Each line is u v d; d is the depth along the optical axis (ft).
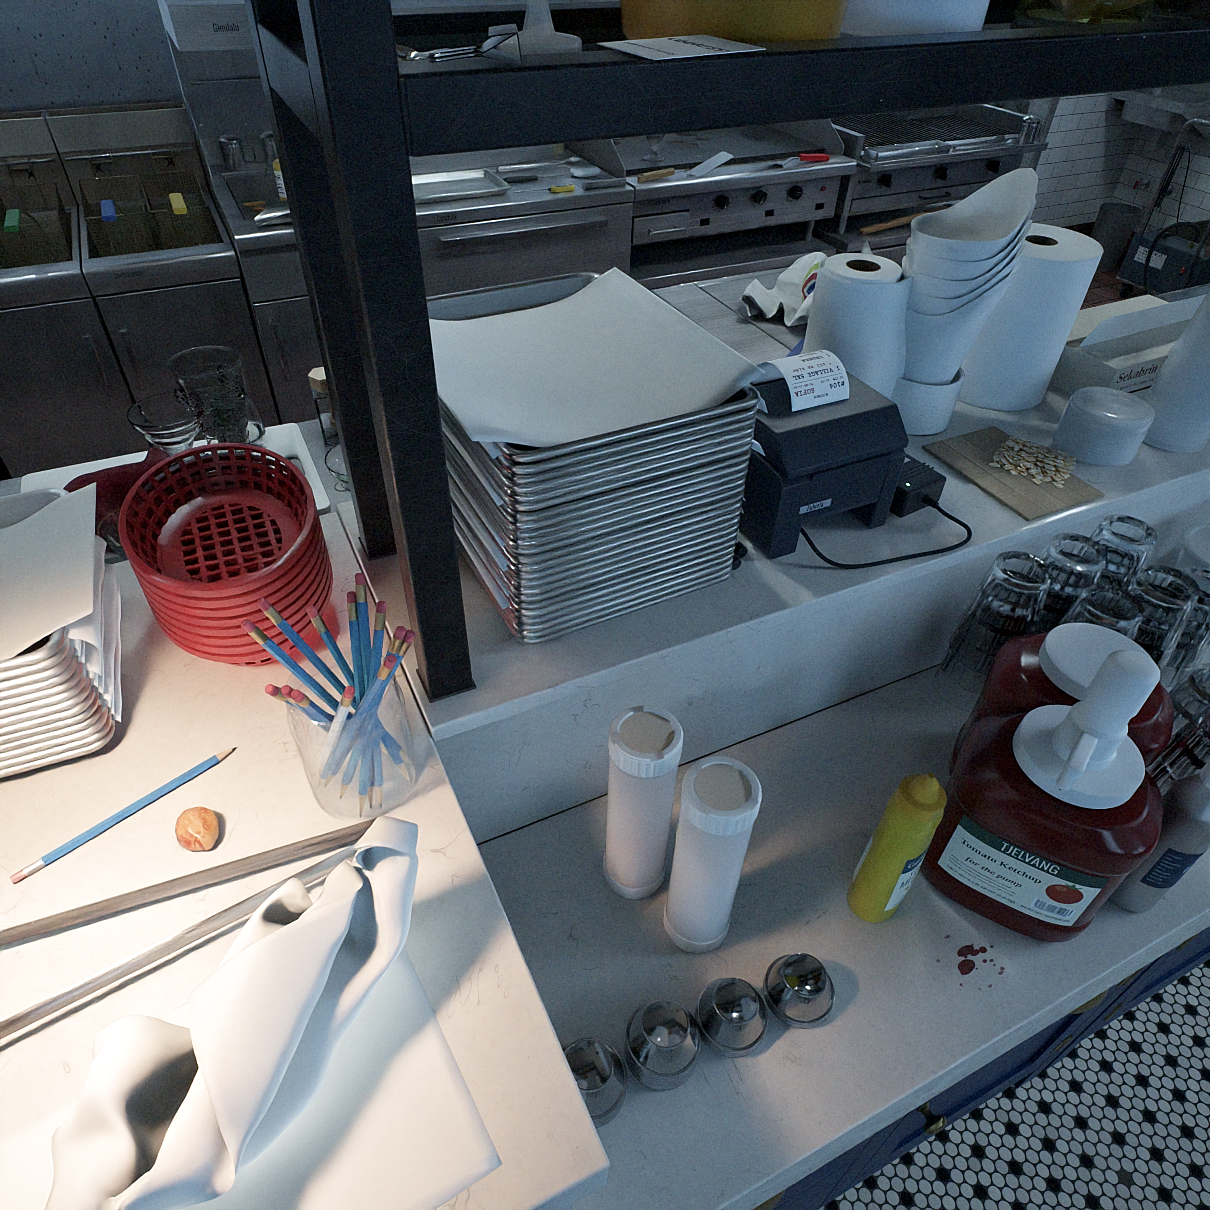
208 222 8.606
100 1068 1.469
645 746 2.262
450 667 2.351
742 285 5.000
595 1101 2.165
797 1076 2.345
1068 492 3.276
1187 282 13.579
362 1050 1.725
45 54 8.362
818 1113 2.276
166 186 8.814
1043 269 3.374
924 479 3.130
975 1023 2.464
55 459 8.280
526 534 2.228
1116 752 2.371
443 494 1.980
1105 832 2.284
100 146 8.455
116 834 2.092
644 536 2.431
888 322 3.258
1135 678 2.112
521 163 9.281
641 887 2.664
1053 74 2.009
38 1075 1.677
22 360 7.631
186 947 1.880
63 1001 1.728
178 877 1.920
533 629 2.460
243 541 2.809
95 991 1.766
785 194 10.034
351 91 1.398
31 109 8.570
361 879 1.746
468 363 2.520
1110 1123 4.981
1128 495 3.298
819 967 2.451
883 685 3.596
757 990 2.522
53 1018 1.759
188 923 1.922
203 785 2.208
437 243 8.305
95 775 2.224
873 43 1.794
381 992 1.814
